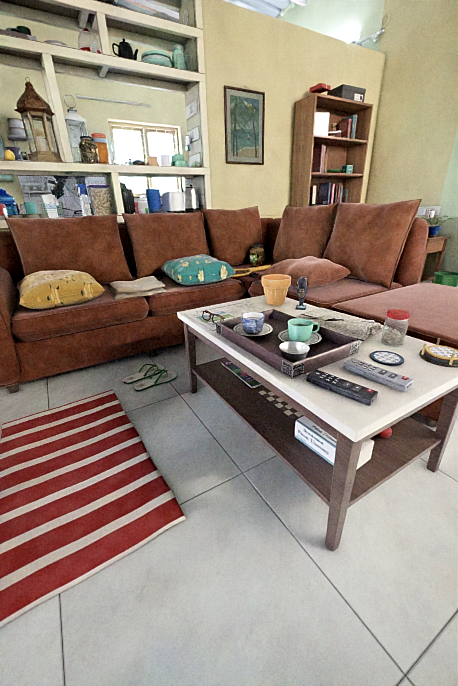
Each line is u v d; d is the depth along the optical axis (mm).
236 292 2048
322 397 734
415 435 1014
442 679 593
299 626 676
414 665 612
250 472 1078
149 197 2602
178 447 1206
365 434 637
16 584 768
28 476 1090
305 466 908
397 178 3372
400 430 1039
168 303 1828
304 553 819
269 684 595
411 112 3106
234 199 2872
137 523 909
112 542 858
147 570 793
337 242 1965
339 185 3198
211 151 2614
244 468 1096
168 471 1095
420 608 698
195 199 2705
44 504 983
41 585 764
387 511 923
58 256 1861
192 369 1501
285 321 1199
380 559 798
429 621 676
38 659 640
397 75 3138
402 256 1819
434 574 762
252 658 630
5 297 1542
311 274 1655
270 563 799
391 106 3255
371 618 685
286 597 727
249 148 2771
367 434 642
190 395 1546
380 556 805
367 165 3581
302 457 941
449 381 782
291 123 2906
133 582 768
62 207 5057
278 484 1027
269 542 849
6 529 905
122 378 1732
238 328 1124
